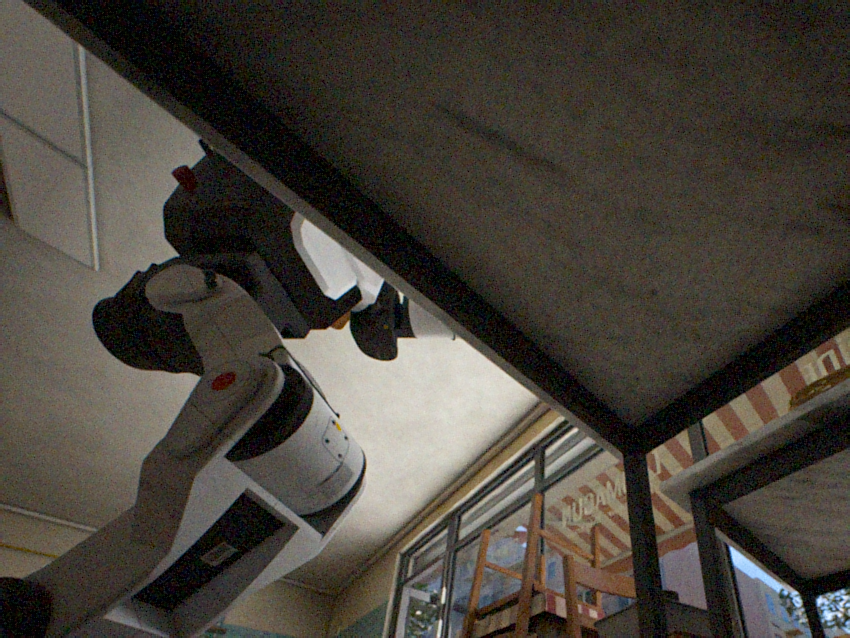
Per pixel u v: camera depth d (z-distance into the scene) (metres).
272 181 0.424
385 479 4.014
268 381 0.446
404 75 0.360
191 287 0.578
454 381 3.014
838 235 0.467
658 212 0.448
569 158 0.408
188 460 0.411
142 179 1.992
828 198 0.437
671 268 0.497
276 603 5.890
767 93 0.369
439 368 2.918
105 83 1.715
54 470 3.896
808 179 0.423
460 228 0.461
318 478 0.512
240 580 0.505
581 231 0.463
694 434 2.112
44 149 1.865
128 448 3.633
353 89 0.367
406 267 0.448
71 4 0.295
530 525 1.587
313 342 2.743
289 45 0.345
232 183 0.660
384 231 0.436
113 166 1.949
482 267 0.496
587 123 0.387
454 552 3.913
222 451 0.418
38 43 1.595
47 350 2.794
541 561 2.105
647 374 0.629
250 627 5.585
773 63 0.354
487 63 0.354
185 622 0.492
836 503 0.927
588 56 0.350
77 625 0.396
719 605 0.757
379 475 3.961
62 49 1.608
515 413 3.281
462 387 3.061
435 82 0.364
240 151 0.404
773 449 0.774
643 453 0.707
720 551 1.809
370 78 0.362
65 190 1.996
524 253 0.483
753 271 0.500
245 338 0.561
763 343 0.575
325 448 0.502
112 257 2.292
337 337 2.711
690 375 0.630
